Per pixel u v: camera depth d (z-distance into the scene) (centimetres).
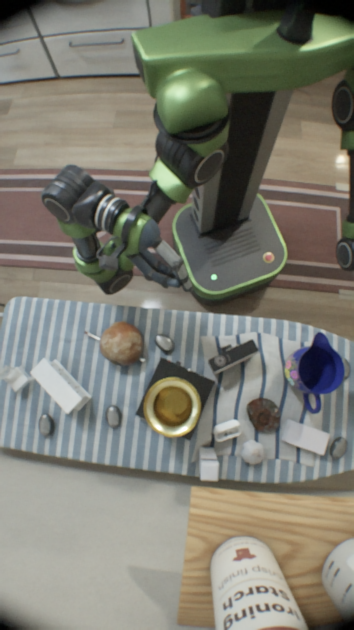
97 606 28.7
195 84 46.0
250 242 138.9
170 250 48.7
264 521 28.6
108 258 45.8
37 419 70.3
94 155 181.5
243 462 66.4
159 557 40.0
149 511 54.6
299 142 176.1
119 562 37.8
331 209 167.0
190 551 28.4
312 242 164.3
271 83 50.7
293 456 66.0
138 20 148.5
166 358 71.2
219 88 48.1
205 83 46.4
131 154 180.1
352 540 26.9
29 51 168.5
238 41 46.0
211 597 27.5
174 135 52.2
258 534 28.4
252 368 69.8
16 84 197.1
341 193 168.5
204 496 29.3
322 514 28.3
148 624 26.9
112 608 28.8
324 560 27.5
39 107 191.3
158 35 47.1
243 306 160.9
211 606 27.3
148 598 31.2
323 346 59.0
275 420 66.3
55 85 194.2
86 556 38.1
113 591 31.7
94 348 72.5
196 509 29.1
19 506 49.1
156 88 50.9
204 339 71.4
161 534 46.6
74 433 69.4
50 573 33.1
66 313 74.3
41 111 190.5
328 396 67.8
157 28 47.4
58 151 183.6
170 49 46.3
